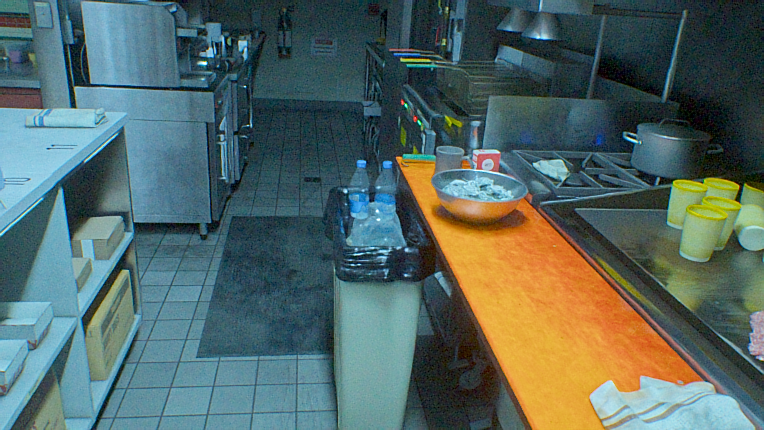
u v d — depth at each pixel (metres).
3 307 1.576
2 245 1.581
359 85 6.753
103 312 1.978
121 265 2.285
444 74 3.693
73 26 2.881
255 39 5.502
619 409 0.798
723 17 1.949
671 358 0.956
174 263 3.085
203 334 2.500
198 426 2.002
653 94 2.159
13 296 1.640
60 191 1.552
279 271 3.068
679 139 1.699
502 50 3.216
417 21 3.551
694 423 0.772
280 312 2.698
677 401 0.814
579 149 2.034
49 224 1.575
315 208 3.941
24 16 3.468
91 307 2.002
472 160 1.812
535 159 1.884
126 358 2.320
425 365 2.403
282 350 2.428
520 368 0.904
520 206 1.579
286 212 3.842
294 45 6.498
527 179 1.698
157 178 3.173
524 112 1.958
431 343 2.552
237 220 3.657
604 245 1.406
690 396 0.829
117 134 2.028
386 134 4.141
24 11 3.461
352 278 1.641
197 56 3.425
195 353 2.379
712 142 1.993
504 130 1.973
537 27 1.979
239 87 3.862
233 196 4.051
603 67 2.719
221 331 2.529
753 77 1.816
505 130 1.974
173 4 3.100
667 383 0.886
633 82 2.472
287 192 4.194
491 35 3.305
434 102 2.830
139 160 3.124
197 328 2.544
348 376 1.814
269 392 2.187
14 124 1.849
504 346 0.957
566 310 1.078
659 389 0.852
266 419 2.054
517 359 0.926
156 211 3.242
